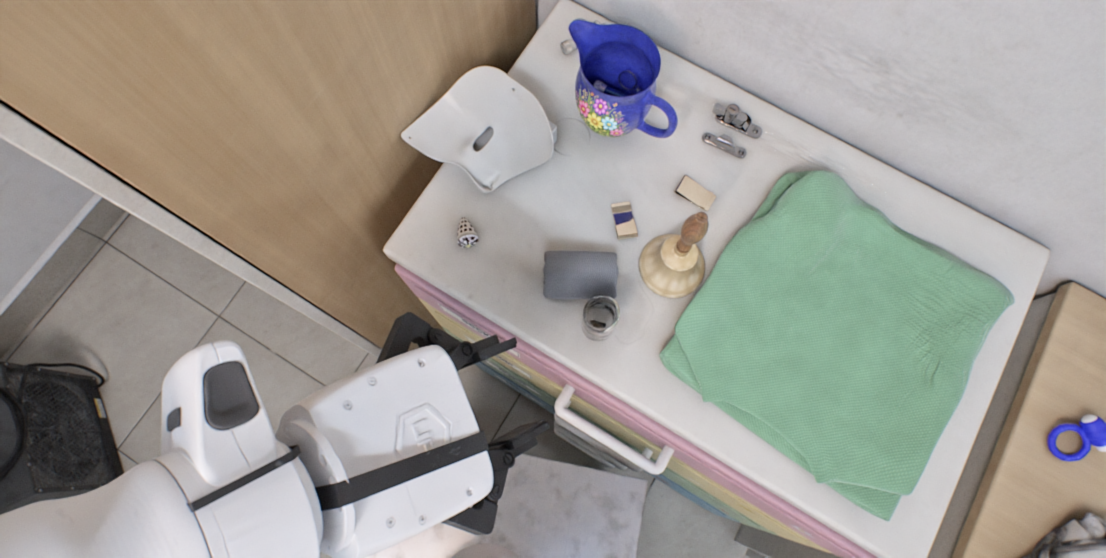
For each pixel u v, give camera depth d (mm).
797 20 722
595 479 893
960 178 794
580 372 751
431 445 369
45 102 372
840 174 816
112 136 423
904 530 700
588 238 790
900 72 706
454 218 797
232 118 512
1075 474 756
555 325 760
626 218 794
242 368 306
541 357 789
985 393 741
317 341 1663
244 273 641
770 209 777
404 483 350
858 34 693
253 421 301
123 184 454
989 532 738
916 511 706
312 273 762
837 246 750
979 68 648
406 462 348
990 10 590
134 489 269
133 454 1583
